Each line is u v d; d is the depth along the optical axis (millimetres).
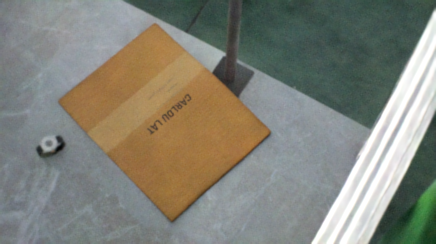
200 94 1233
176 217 1162
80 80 1251
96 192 1178
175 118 1223
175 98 1236
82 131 1217
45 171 1190
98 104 1231
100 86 1243
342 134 1220
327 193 1182
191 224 1161
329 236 568
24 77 1252
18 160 1196
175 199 1173
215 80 1234
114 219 1162
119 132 1213
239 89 1235
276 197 1179
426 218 1238
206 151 1203
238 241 1152
